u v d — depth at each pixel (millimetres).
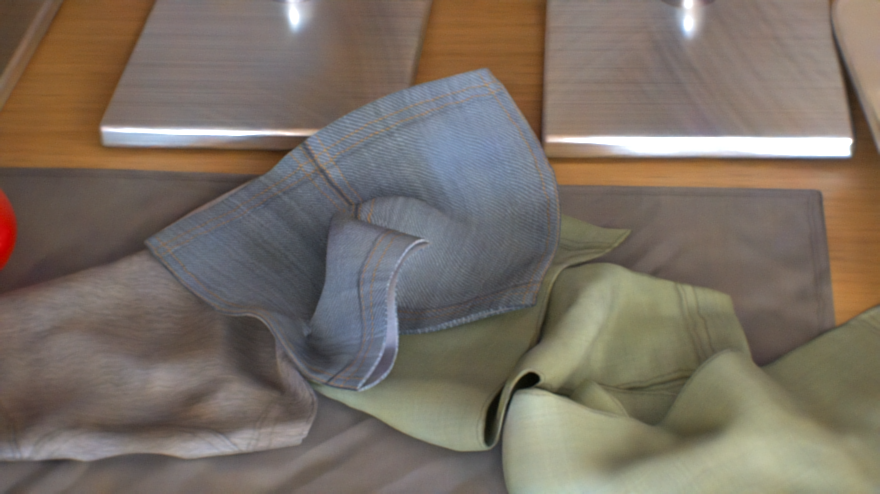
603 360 955
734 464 859
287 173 1072
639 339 959
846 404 925
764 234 1044
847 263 1022
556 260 1025
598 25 1197
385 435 925
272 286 993
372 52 1182
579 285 958
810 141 1088
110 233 1069
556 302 972
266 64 1175
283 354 951
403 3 1229
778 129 1095
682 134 1095
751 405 886
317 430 930
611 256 1033
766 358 960
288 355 938
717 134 1093
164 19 1225
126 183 1108
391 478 901
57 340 976
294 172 1073
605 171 1100
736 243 1038
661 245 1040
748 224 1052
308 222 1045
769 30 1184
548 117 1114
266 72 1167
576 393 916
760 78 1140
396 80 1154
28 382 964
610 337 965
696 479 853
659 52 1168
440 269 1018
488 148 1063
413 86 1083
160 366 953
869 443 900
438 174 1075
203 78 1164
